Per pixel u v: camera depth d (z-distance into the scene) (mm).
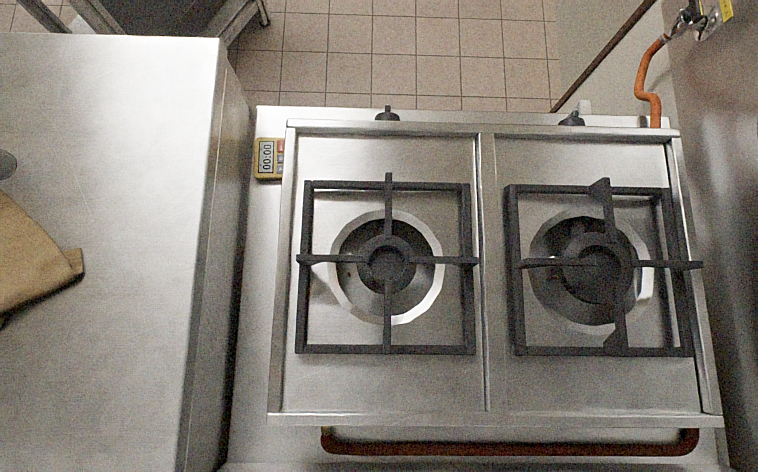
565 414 582
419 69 1523
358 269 611
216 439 647
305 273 606
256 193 767
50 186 576
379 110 809
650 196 672
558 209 662
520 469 652
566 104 1341
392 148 676
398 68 1521
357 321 617
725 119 733
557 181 672
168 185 581
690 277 631
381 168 668
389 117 685
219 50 628
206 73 618
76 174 580
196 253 563
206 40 629
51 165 582
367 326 616
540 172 675
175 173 584
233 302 714
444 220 653
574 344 619
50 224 565
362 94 1495
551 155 682
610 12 1598
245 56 1513
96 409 518
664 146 691
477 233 650
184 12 1260
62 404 519
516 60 1542
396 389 598
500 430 695
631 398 605
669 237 635
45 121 595
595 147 687
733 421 708
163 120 600
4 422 513
